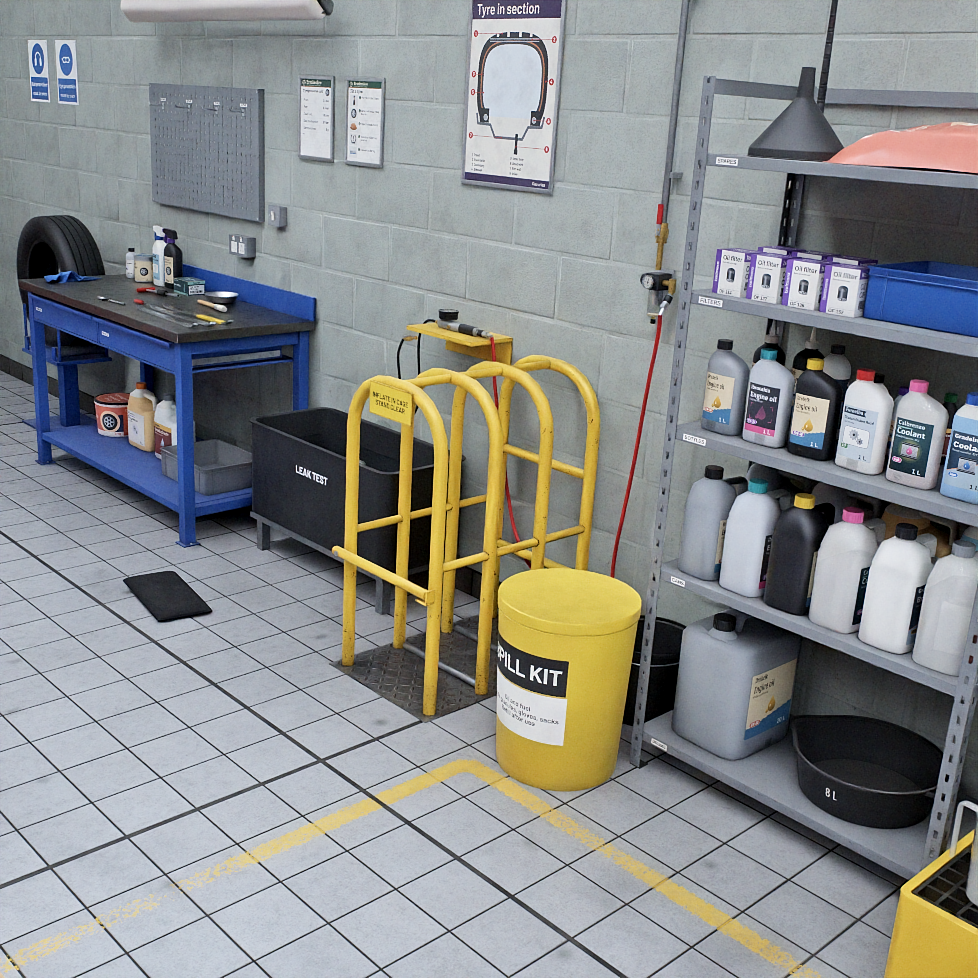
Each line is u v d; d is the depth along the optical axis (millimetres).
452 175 4241
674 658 3550
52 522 5062
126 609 4260
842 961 2678
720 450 3015
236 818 3069
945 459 2908
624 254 3724
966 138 2479
